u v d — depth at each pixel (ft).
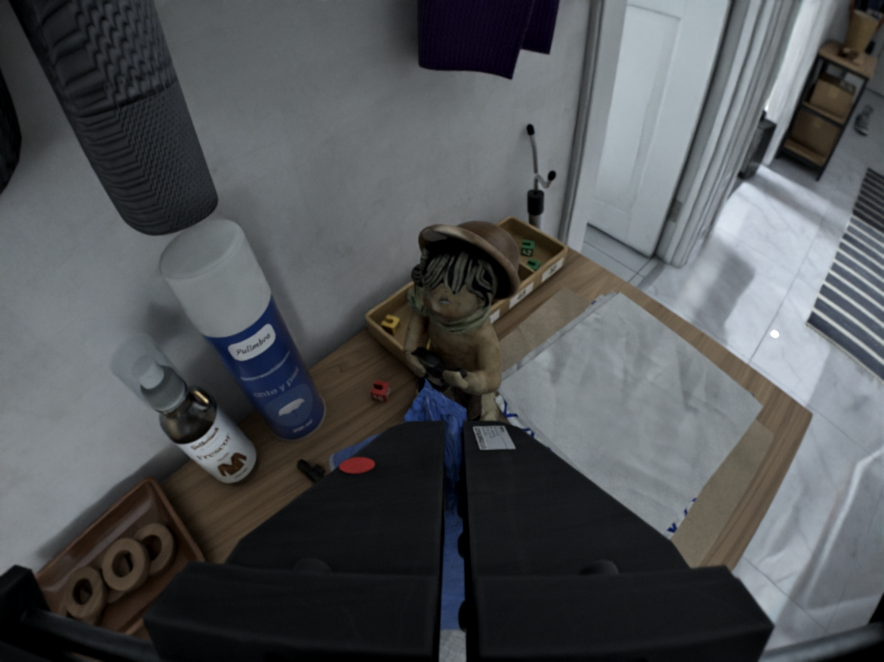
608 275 1.528
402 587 0.169
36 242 0.689
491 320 1.415
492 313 1.392
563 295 1.490
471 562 0.213
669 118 3.789
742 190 5.885
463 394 1.055
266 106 0.854
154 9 0.328
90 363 0.923
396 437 0.372
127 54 0.312
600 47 1.363
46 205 0.666
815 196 5.755
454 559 0.496
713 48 2.981
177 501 1.212
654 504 1.054
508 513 0.254
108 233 0.788
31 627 0.174
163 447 1.244
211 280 0.768
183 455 1.324
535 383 1.296
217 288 0.787
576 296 1.483
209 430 0.996
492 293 0.803
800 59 4.652
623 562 0.202
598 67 1.432
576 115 1.634
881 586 2.699
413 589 0.167
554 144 1.661
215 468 1.101
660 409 1.203
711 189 4.053
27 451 0.908
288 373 1.072
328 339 1.484
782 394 1.186
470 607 0.206
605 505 0.255
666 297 4.790
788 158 6.429
